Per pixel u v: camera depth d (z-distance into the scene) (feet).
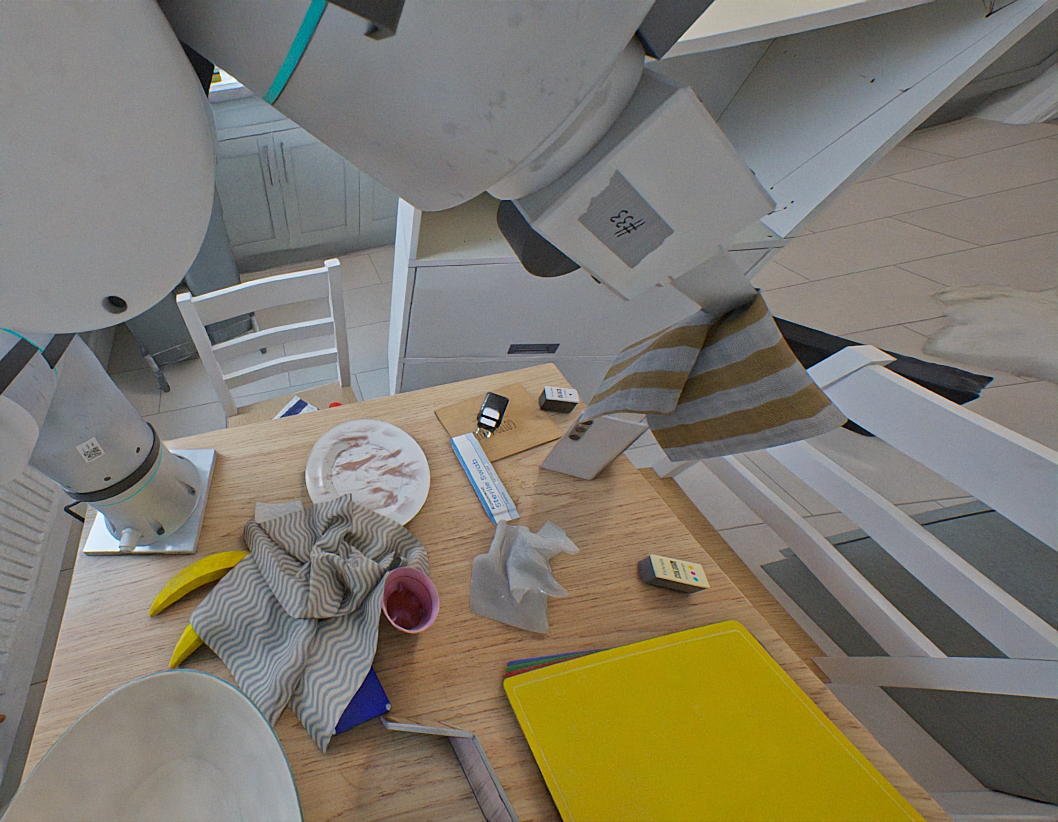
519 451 2.149
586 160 0.449
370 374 5.782
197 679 1.435
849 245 6.493
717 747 1.379
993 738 2.979
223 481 2.216
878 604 2.084
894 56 2.517
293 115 0.421
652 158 0.430
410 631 1.471
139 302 0.386
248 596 1.736
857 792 1.328
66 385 1.335
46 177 0.308
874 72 2.582
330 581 1.662
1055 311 5.285
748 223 0.496
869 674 2.124
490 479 2.043
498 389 2.419
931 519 2.884
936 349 5.166
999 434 1.774
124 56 0.284
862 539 3.190
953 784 3.097
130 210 0.333
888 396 1.974
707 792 1.324
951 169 7.351
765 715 1.421
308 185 6.417
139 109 0.300
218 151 5.794
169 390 5.838
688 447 0.831
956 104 7.979
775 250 3.009
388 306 6.687
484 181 0.414
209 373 3.286
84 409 1.389
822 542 2.253
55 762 1.356
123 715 1.460
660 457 4.601
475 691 1.554
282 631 1.698
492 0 0.302
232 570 1.803
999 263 5.960
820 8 2.115
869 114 2.577
